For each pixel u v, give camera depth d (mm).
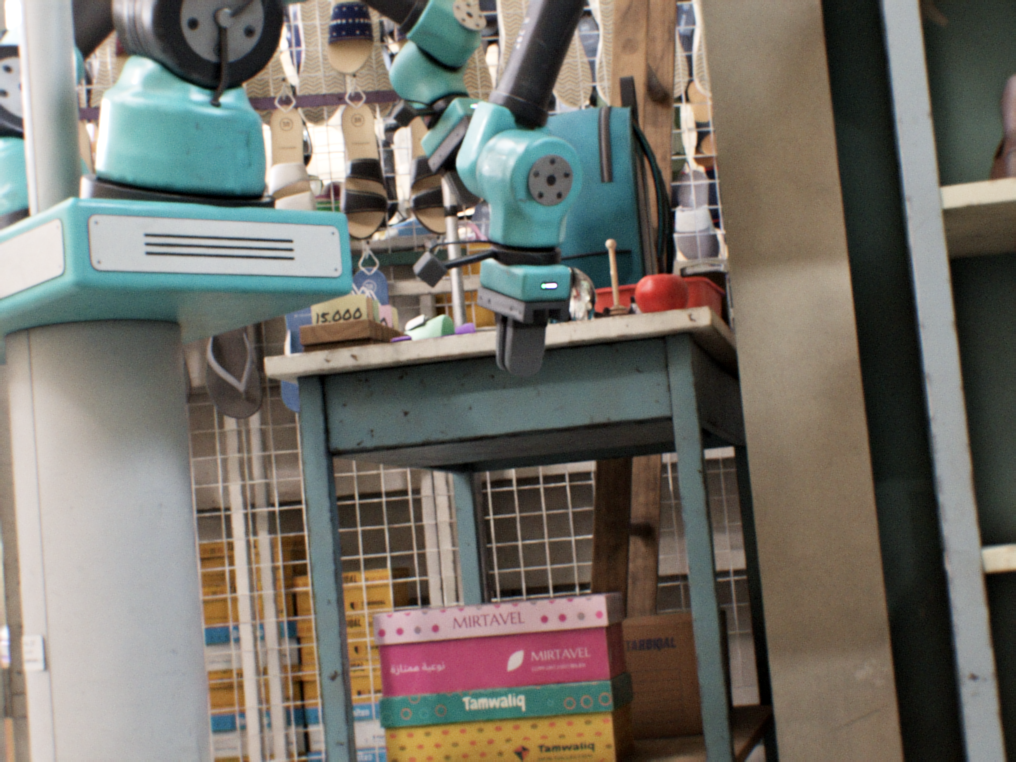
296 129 3558
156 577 1814
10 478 3454
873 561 1916
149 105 1721
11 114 2035
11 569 3436
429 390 2336
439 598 3668
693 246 6214
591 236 2809
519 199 1865
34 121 1884
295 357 2336
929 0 2071
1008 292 2027
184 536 1852
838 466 1931
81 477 1803
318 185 6547
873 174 2068
